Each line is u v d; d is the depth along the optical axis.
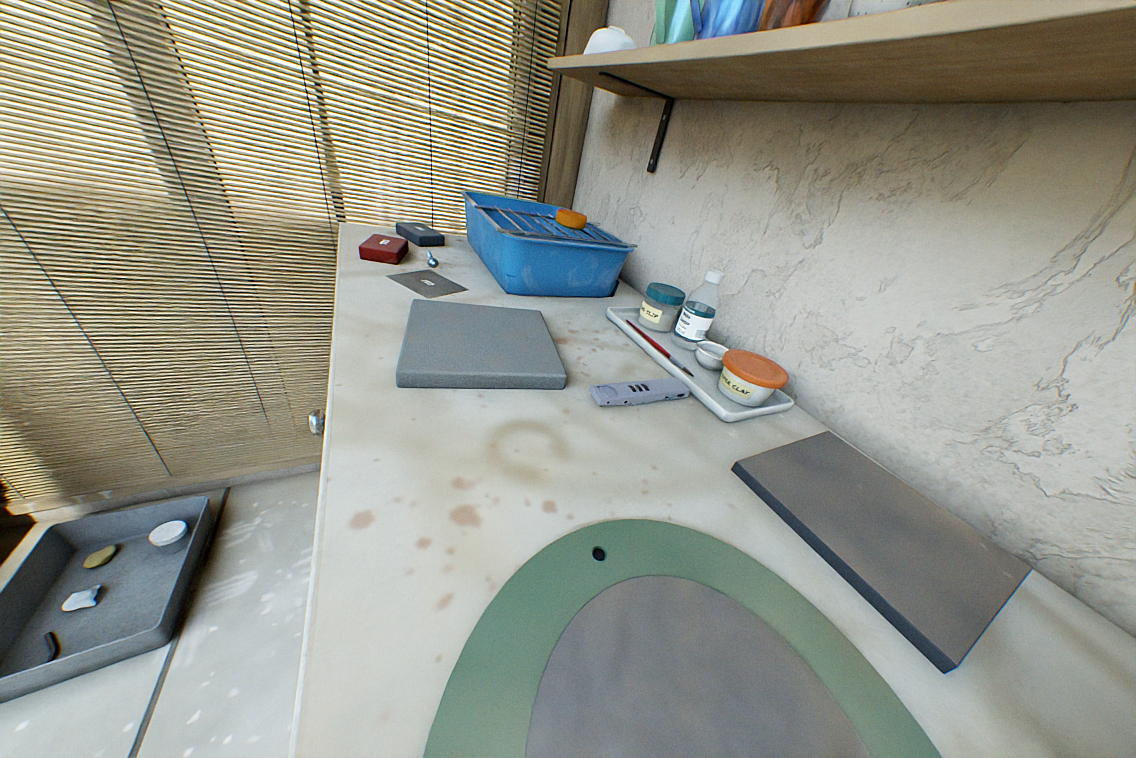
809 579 0.320
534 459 0.363
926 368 0.450
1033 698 0.284
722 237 0.682
